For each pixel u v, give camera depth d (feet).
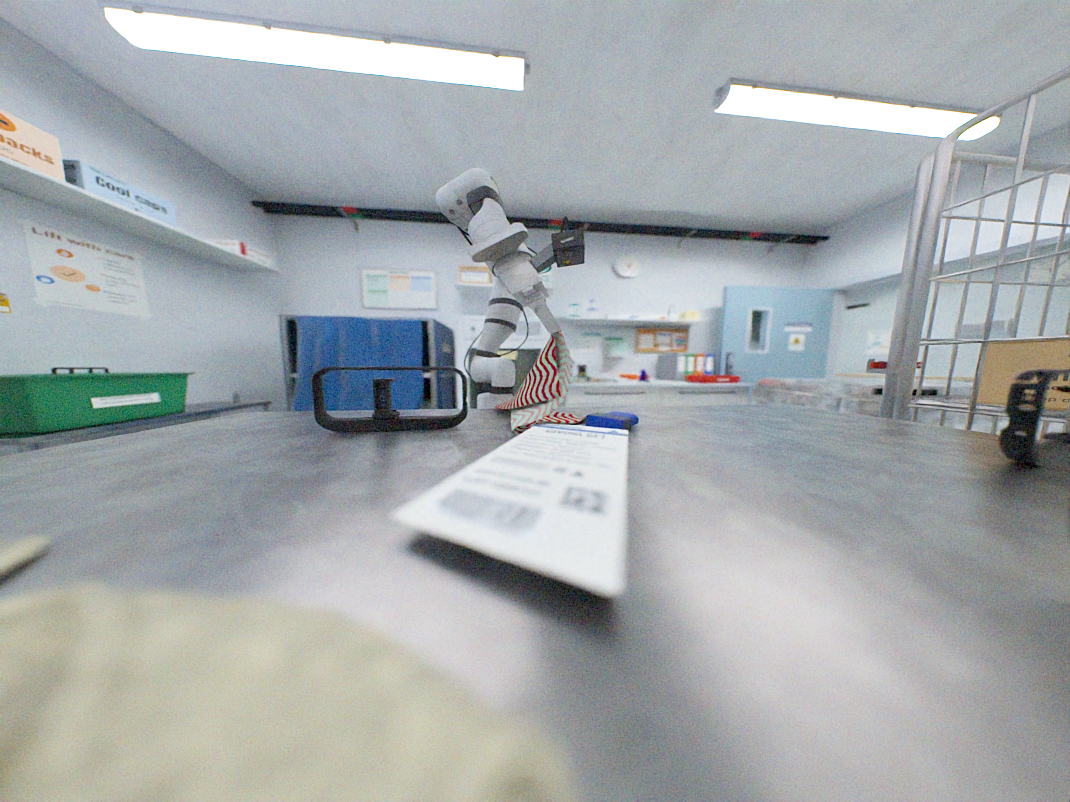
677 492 0.626
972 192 5.034
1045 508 0.560
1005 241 1.480
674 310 7.644
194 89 3.688
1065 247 6.982
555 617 0.315
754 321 7.942
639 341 7.584
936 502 0.583
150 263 4.166
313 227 6.454
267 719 0.198
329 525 0.494
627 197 6.040
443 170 5.215
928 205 1.739
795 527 0.492
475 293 6.749
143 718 0.187
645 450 0.932
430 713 0.196
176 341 4.485
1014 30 3.015
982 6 2.814
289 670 0.226
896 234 6.027
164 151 4.341
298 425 1.297
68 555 0.415
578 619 0.313
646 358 7.719
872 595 0.347
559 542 0.391
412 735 0.185
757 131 4.326
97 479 0.687
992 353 1.610
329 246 6.536
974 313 8.356
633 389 5.632
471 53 3.184
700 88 3.656
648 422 1.387
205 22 2.889
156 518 0.515
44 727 0.183
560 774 0.174
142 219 3.572
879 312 10.506
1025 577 0.377
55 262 3.292
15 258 3.029
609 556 0.363
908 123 3.960
